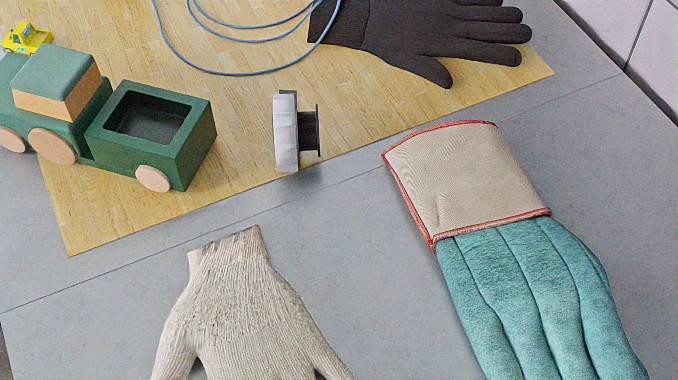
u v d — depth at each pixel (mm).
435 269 715
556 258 672
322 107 837
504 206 725
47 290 707
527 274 666
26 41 880
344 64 876
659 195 762
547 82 856
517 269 670
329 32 892
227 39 901
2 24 924
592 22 917
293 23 918
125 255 728
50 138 756
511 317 650
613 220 745
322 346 651
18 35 870
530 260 673
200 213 756
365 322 683
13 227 749
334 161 793
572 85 853
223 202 764
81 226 747
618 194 763
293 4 939
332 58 882
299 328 655
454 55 871
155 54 889
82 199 767
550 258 672
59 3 945
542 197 762
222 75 868
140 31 913
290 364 639
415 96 845
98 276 716
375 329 679
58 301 700
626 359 618
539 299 652
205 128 768
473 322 655
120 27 918
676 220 744
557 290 652
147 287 707
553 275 660
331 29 894
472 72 866
